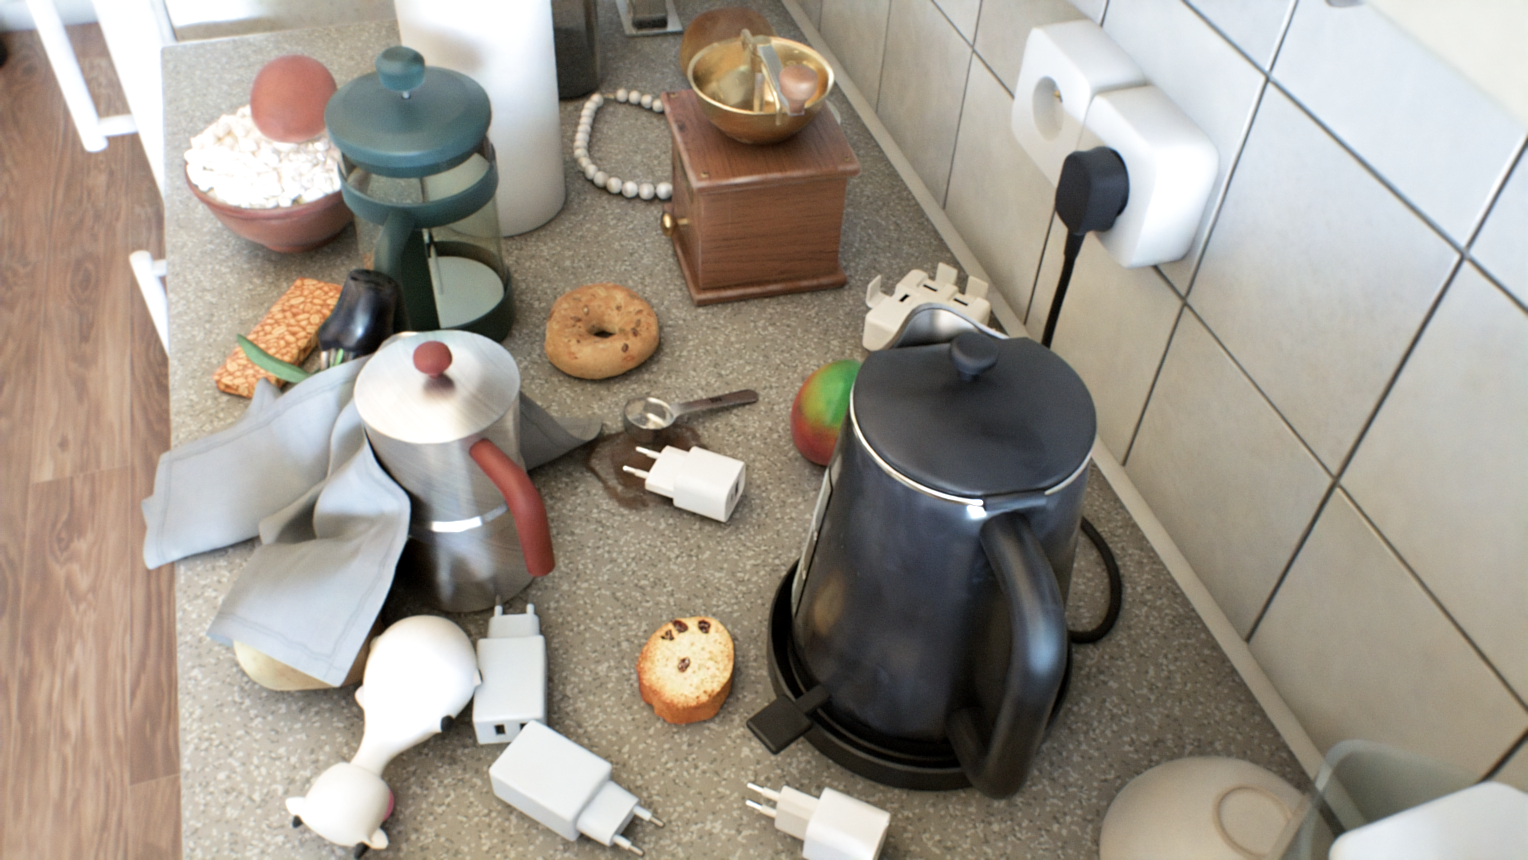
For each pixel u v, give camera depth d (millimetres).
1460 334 569
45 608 1843
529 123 975
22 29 2915
